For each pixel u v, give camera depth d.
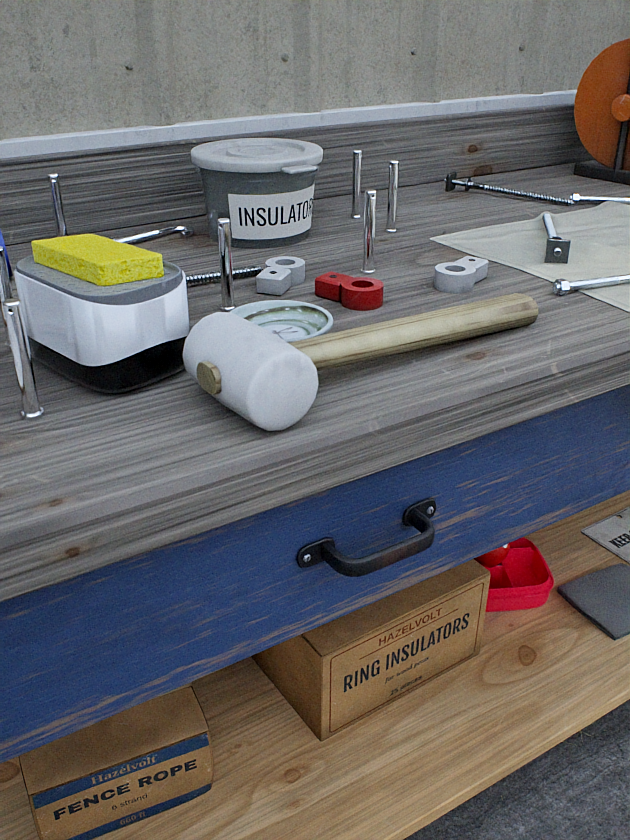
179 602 0.595
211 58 1.060
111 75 1.005
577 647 1.255
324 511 0.636
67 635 0.552
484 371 0.658
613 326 0.745
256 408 0.540
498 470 0.736
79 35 0.966
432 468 0.685
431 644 1.153
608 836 1.211
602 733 1.381
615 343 0.710
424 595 1.118
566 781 1.298
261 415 0.545
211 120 1.092
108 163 0.991
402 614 1.085
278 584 0.643
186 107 1.073
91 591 0.548
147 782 0.966
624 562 1.439
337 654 1.036
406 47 1.213
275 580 0.640
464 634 1.193
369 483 0.651
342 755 1.079
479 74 1.306
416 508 0.691
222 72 1.079
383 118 1.218
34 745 0.578
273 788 1.034
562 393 0.682
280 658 1.137
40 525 0.471
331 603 0.688
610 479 0.848
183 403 0.607
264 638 0.661
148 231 0.984
